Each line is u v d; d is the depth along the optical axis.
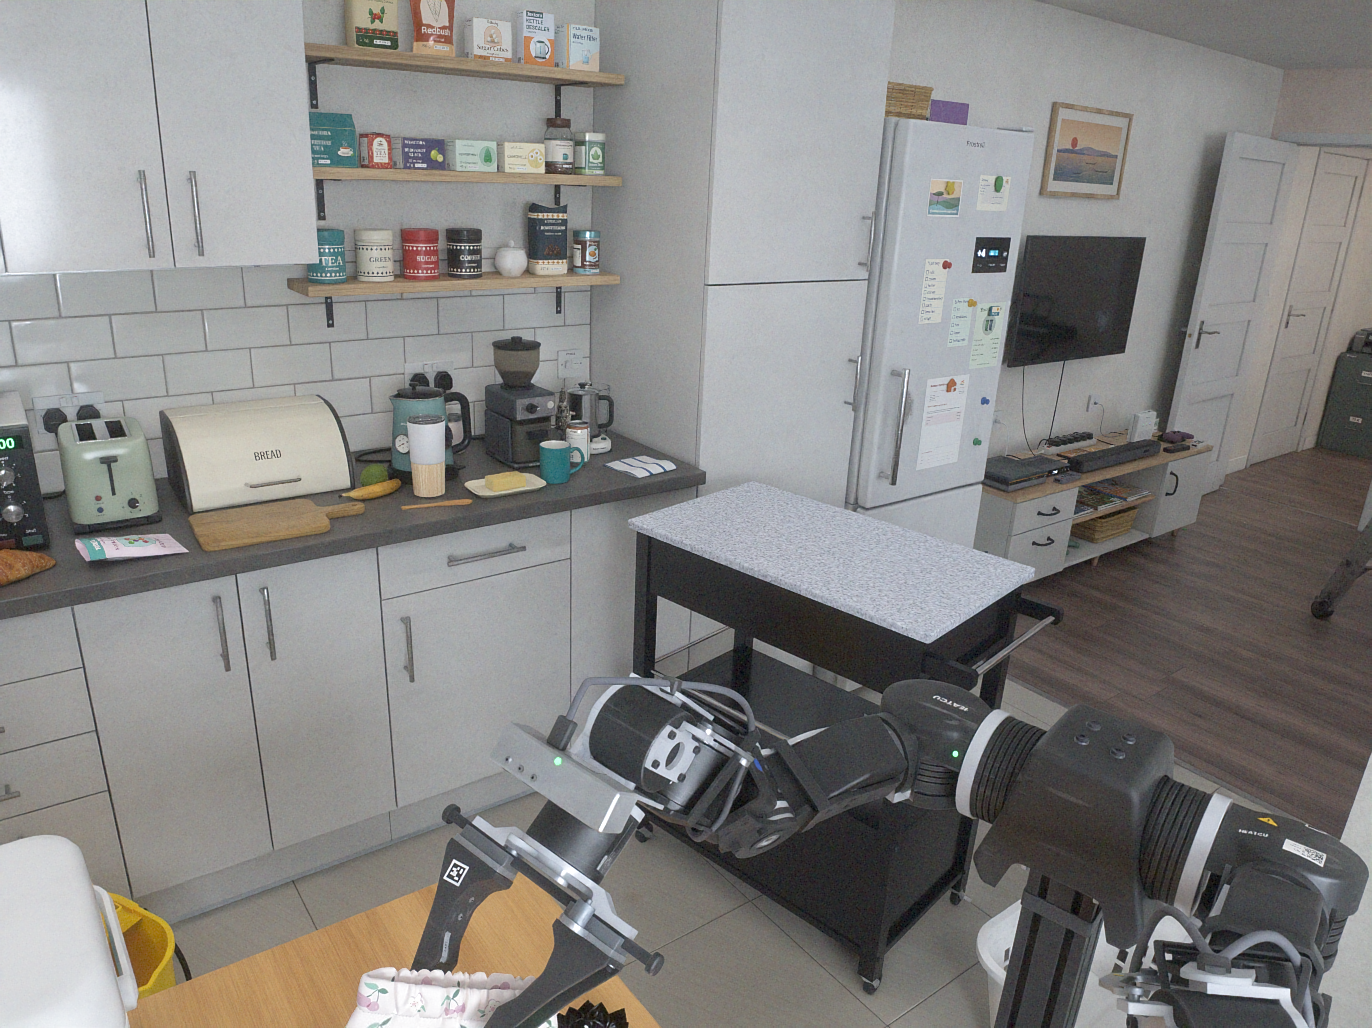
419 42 2.254
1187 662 3.611
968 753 0.843
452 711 2.373
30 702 1.781
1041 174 4.059
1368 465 6.514
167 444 2.204
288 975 0.943
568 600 2.487
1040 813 0.795
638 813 0.590
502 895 1.067
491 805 2.619
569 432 2.537
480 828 0.610
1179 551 4.743
